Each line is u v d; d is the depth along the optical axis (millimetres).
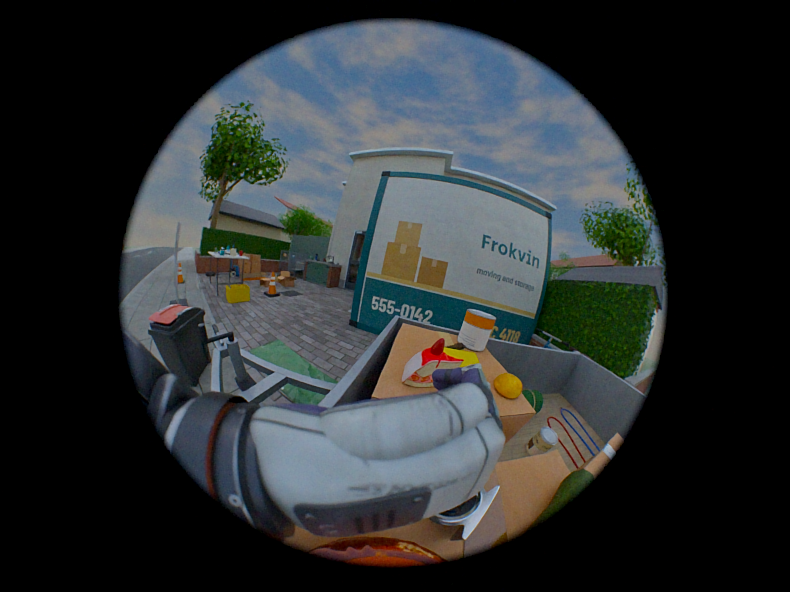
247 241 3216
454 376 79
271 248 4335
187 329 253
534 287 1337
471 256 1533
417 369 212
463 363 275
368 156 4013
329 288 4199
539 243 1245
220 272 2389
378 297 1863
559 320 1036
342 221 4519
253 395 266
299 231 8813
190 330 285
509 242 1380
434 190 1535
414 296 1751
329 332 1645
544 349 428
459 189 1453
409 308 1781
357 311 1947
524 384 464
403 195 1638
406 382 217
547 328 1229
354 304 1946
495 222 1397
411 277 1735
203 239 1598
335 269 4380
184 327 225
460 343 395
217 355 294
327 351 1262
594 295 535
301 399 641
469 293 1585
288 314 1752
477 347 390
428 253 1655
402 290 1778
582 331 631
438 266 1644
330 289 4091
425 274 1691
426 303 1724
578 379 285
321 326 1737
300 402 616
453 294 1634
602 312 406
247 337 932
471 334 401
